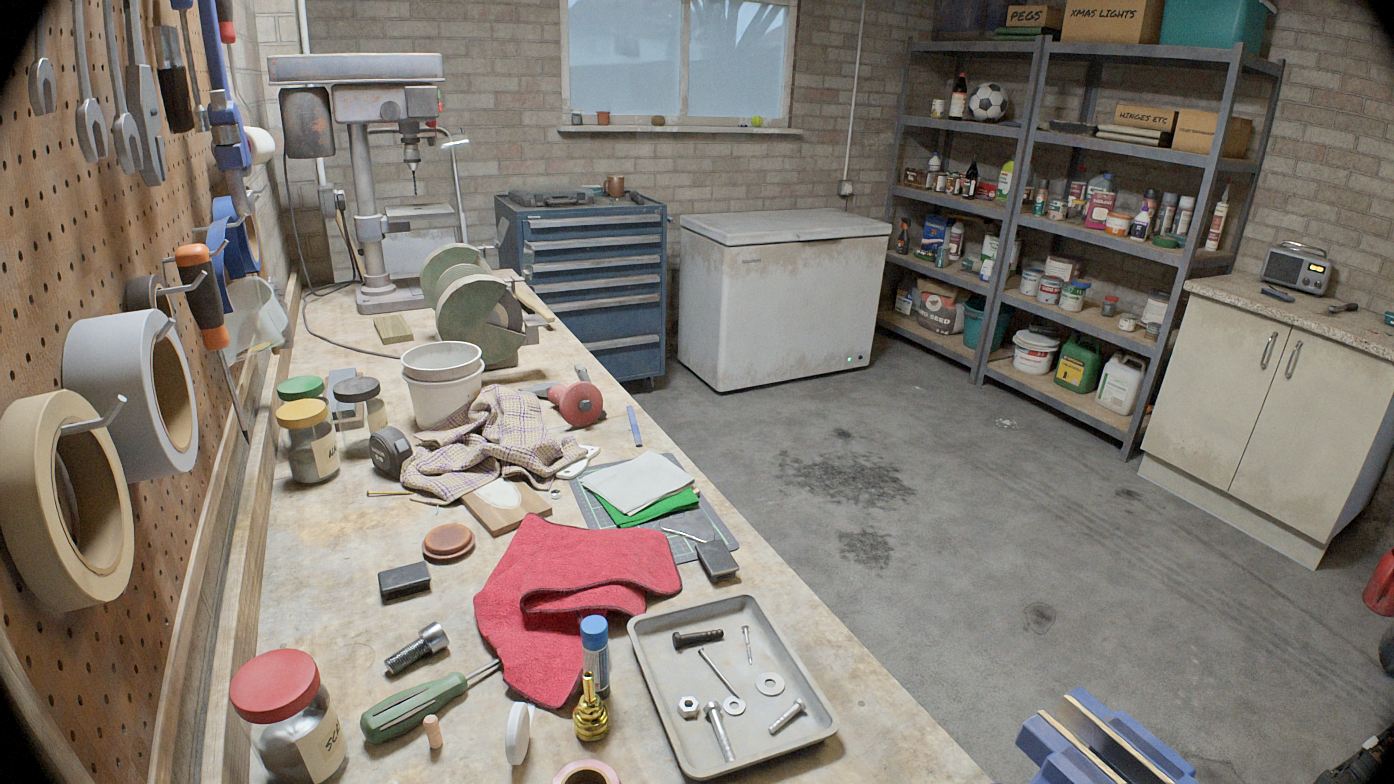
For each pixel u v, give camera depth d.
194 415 0.444
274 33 1.604
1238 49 2.206
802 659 0.713
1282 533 2.322
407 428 1.141
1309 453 2.154
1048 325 3.554
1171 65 2.819
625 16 47.340
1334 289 2.404
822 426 3.158
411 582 0.764
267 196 1.524
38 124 0.319
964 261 3.868
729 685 0.665
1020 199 3.224
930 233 4.185
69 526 0.316
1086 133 2.906
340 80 1.457
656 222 2.988
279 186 1.758
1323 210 2.387
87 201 0.399
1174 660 1.852
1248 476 2.366
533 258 2.794
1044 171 3.552
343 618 0.729
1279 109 2.458
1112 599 2.105
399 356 1.414
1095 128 2.871
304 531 0.866
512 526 0.894
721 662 0.700
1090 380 3.269
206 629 0.587
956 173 3.945
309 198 1.807
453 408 1.114
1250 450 2.347
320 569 0.800
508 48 2.850
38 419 0.259
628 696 0.659
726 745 0.597
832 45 3.570
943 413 3.345
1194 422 2.534
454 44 2.743
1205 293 2.386
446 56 2.748
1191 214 2.781
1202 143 2.483
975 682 1.788
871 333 3.701
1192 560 2.295
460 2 2.685
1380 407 1.917
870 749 0.612
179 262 0.563
